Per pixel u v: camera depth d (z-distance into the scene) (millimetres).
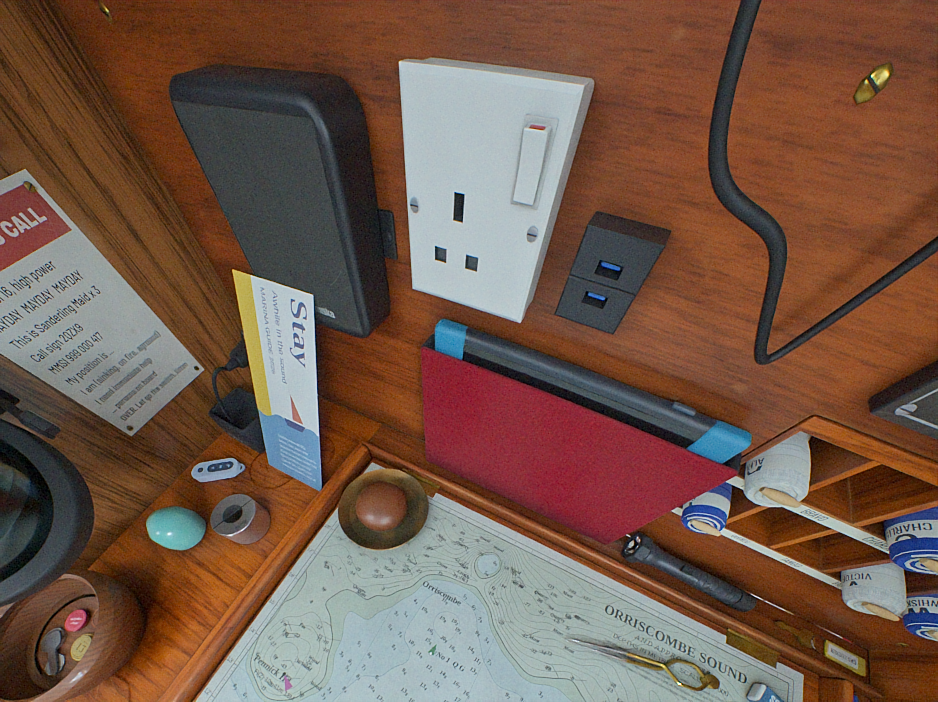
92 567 316
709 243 121
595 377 184
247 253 210
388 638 289
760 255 116
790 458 174
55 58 163
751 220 88
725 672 275
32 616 261
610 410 194
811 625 293
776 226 88
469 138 114
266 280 224
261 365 279
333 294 205
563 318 178
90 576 256
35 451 162
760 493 184
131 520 337
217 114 139
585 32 93
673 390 180
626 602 303
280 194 160
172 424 331
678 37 86
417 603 302
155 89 172
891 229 95
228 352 350
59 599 273
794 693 267
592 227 124
